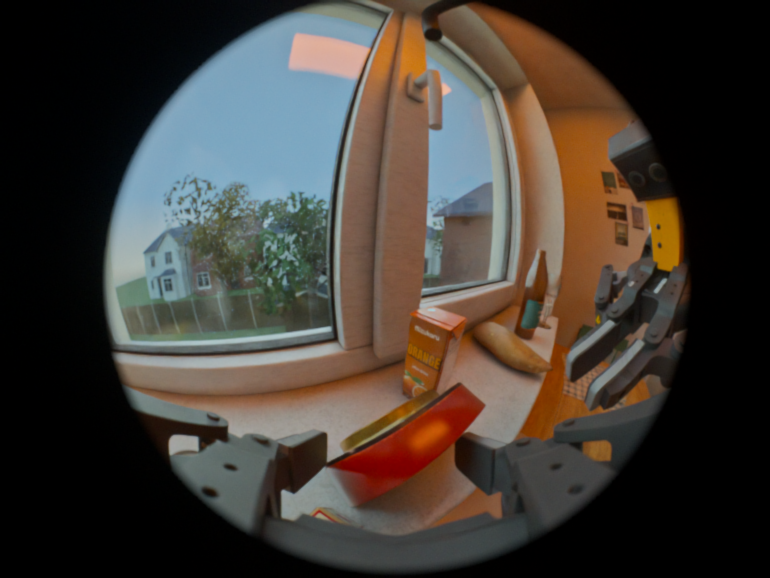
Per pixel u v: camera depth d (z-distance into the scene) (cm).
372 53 8.4
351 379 20.1
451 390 6.3
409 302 20.2
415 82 10.7
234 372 10.9
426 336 14.3
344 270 17.1
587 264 51.2
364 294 19.0
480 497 9.1
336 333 21.1
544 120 23.5
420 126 14.9
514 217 42.2
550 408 25.7
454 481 6.3
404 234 17.6
